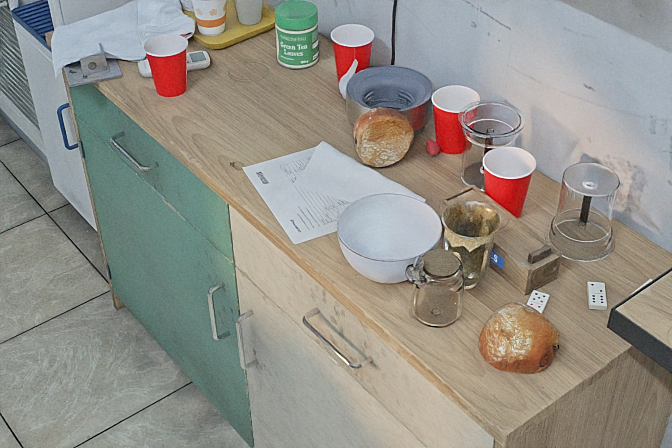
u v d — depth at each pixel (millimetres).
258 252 1601
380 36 1828
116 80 1836
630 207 1490
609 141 1469
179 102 1774
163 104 1770
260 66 1869
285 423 1827
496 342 1248
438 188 1568
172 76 1758
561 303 1362
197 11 1922
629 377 1382
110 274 2378
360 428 1562
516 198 1468
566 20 1439
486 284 1393
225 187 1577
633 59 1368
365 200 1438
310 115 1736
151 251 2050
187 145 1669
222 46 1914
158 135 1704
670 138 1373
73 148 2431
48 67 2374
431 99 1652
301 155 1641
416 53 1761
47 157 2718
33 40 2389
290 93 1793
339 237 1368
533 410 1216
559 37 1464
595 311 1349
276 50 1916
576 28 1430
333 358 1541
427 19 1696
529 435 1258
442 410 1320
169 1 2041
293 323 1605
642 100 1385
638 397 1448
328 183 1579
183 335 2110
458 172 1600
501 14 1544
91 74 1840
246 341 1815
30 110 2826
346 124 1713
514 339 1241
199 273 1869
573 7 1418
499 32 1564
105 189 2130
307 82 1822
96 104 1948
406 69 1718
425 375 1287
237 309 1785
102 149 2034
